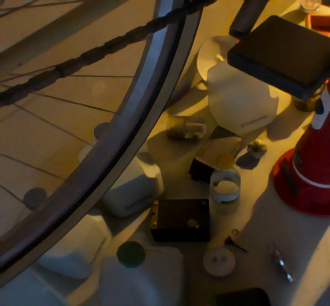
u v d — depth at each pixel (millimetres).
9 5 716
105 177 550
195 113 1223
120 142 544
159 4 472
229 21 1265
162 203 976
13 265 508
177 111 1233
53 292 963
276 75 415
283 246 974
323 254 955
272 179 1072
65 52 864
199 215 951
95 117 1052
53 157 1019
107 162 547
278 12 1470
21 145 918
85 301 940
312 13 1429
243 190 1066
